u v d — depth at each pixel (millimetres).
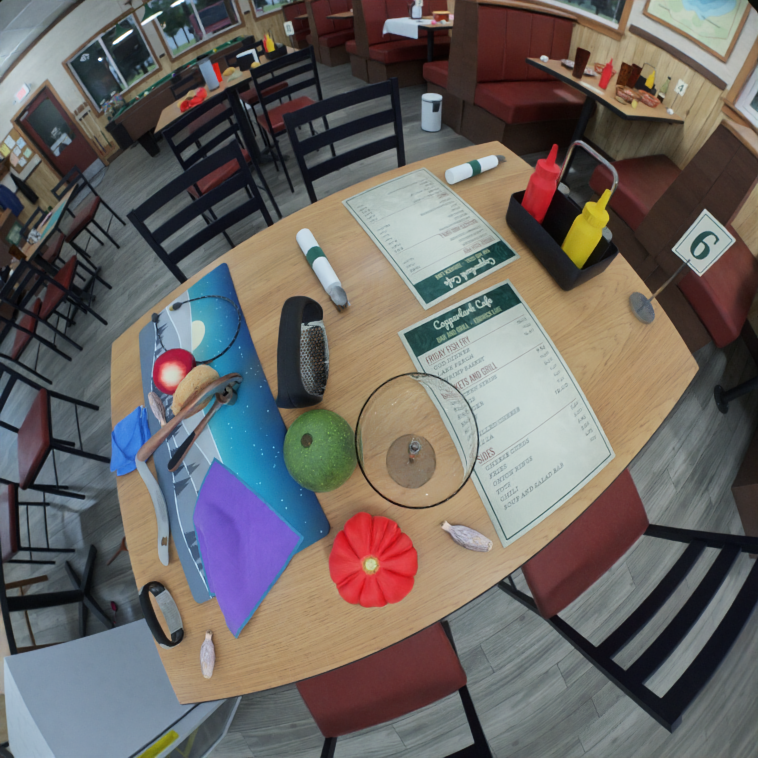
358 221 523
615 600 794
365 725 448
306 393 354
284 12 2795
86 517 1152
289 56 979
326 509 365
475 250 471
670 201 723
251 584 332
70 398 1148
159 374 373
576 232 346
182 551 356
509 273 452
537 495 335
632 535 508
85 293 1770
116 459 398
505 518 332
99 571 1040
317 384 414
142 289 1666
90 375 1491
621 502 541
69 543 1103
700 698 449
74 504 1186
